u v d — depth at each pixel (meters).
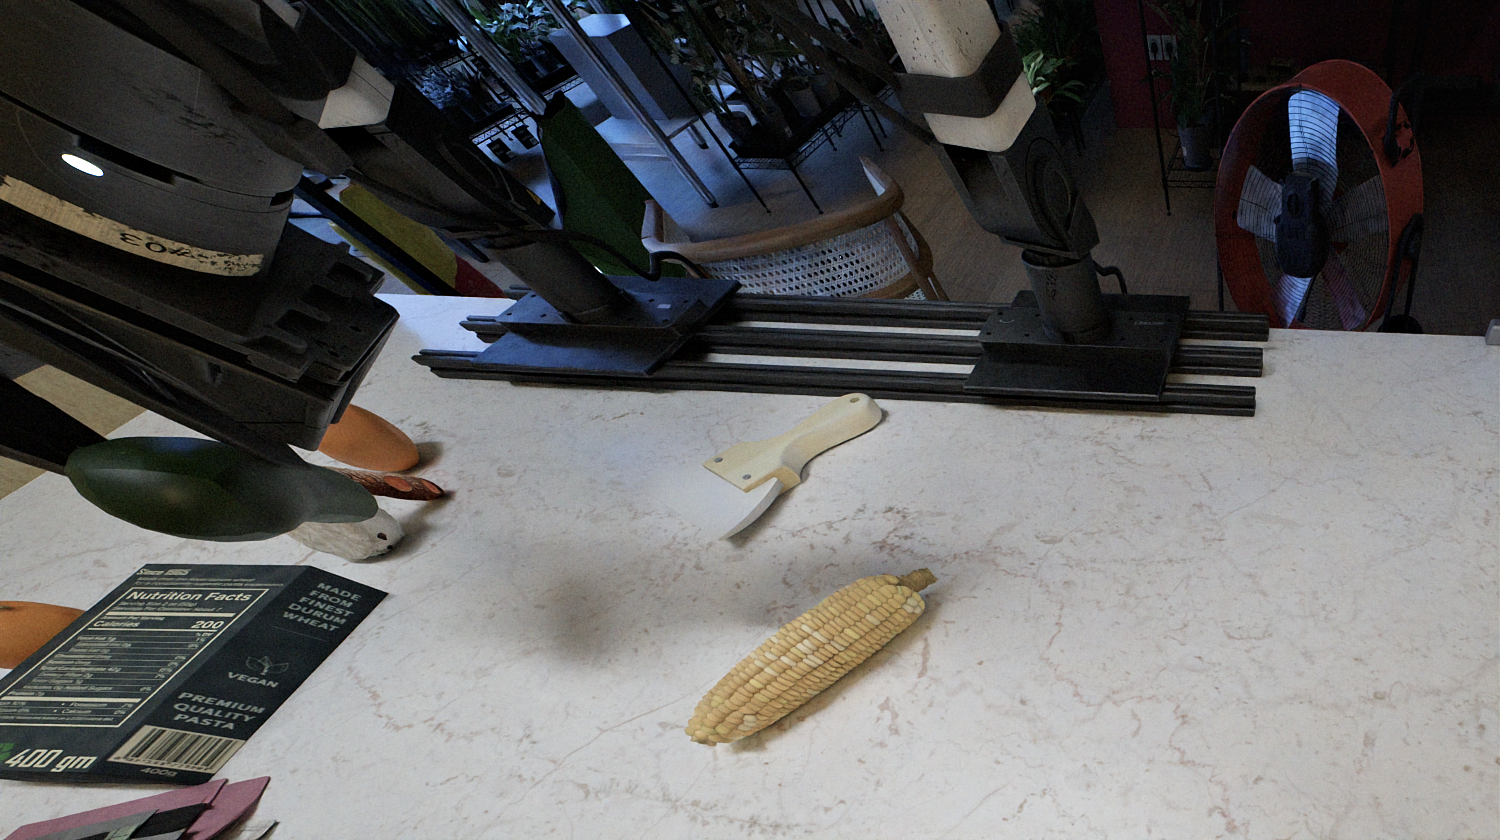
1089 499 0.424
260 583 0.351
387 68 2.084
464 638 0.371
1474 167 2.670
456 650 0.366
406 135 0.362
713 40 2.095
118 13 0.126
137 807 0.315
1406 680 0.345
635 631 0.372
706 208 2.584
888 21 0.280
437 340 0.538
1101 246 2.364
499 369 0.477
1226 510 0.416
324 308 0.198
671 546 0.407
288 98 0.146
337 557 0.407
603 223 2.019
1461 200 2.513
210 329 0.174
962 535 0.408
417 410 0.487
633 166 2.815
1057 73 2.570
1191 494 0.425
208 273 0.173
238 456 0.236
